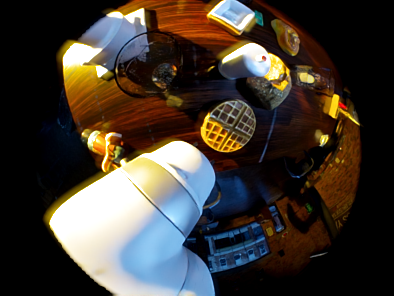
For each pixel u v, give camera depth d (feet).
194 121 0.947
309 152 7.121
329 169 5.911
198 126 0.984
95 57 0.218
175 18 0.285
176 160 0.260
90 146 0.637
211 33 0.424
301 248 4.902
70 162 3.887
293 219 10.619
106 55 0.288
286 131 1.144
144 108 0.791
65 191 7.302
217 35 0.437
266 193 10.713
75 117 0.576
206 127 0.869
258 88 0.623
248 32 0.377
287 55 0.450
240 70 0.406
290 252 5.671
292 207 12.731
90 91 0.504
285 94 0.568
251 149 1.268
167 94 0.754
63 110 1.224
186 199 0.169
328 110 0.853
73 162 3.974
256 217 12.684
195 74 0.675
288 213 12.128
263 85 0.576
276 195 13.148
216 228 13.735
